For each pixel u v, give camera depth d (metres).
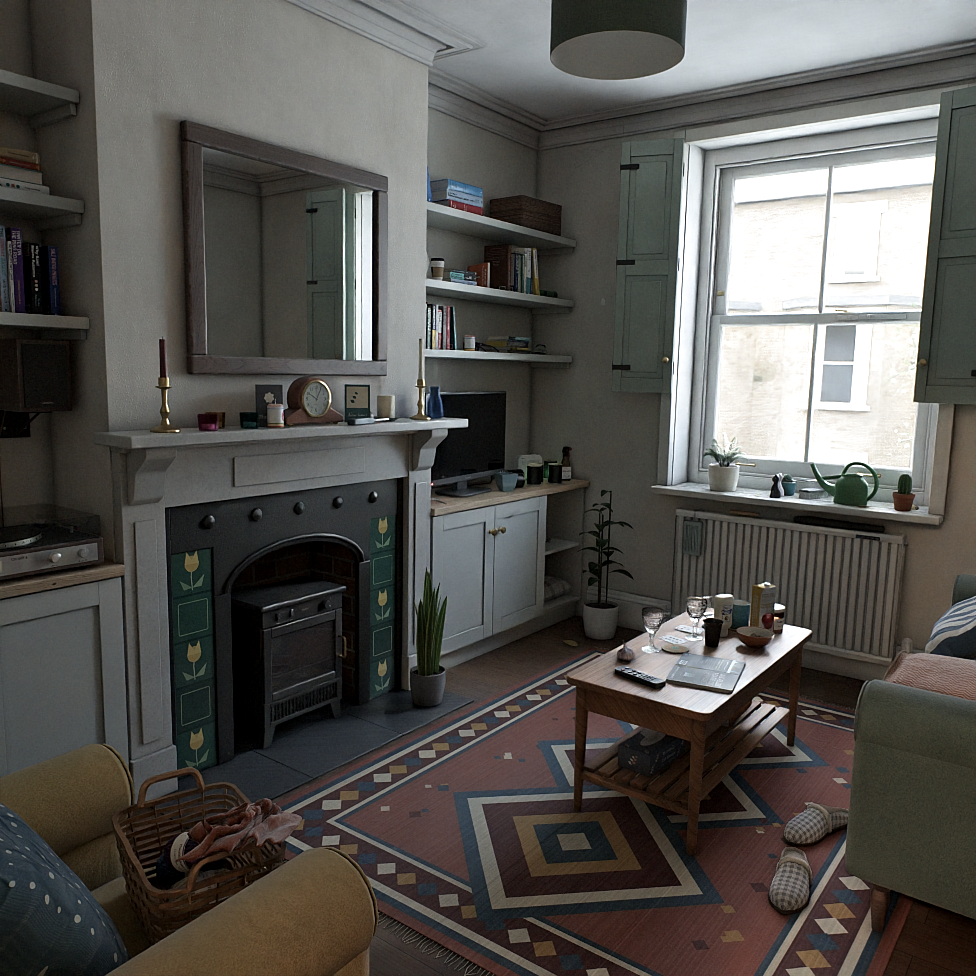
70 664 2.393
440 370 4.159
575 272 4.564
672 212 4.015
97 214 2.380
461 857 2.369
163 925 1.264
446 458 3.878
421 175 3.407
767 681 2.807
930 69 3.452
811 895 2.230
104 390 2.450
